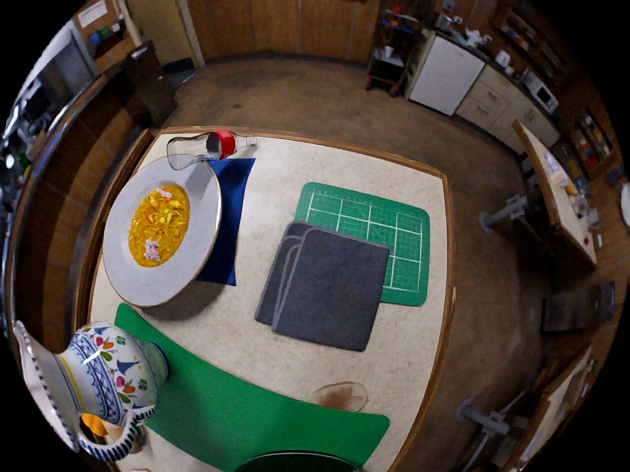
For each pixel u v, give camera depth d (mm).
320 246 282
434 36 807
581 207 325
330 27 1321
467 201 1215
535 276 1016
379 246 288
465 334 899
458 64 945
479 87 1037
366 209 312
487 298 972
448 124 1527
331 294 261
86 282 232
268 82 1602
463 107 1348
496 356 818
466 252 1079
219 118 1403
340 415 205
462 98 1256
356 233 298
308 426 197
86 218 994
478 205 1211
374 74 1453
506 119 1148
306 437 189
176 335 238
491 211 1203
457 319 935
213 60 1821
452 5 534
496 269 1041
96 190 1061
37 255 414
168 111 1415
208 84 1636
